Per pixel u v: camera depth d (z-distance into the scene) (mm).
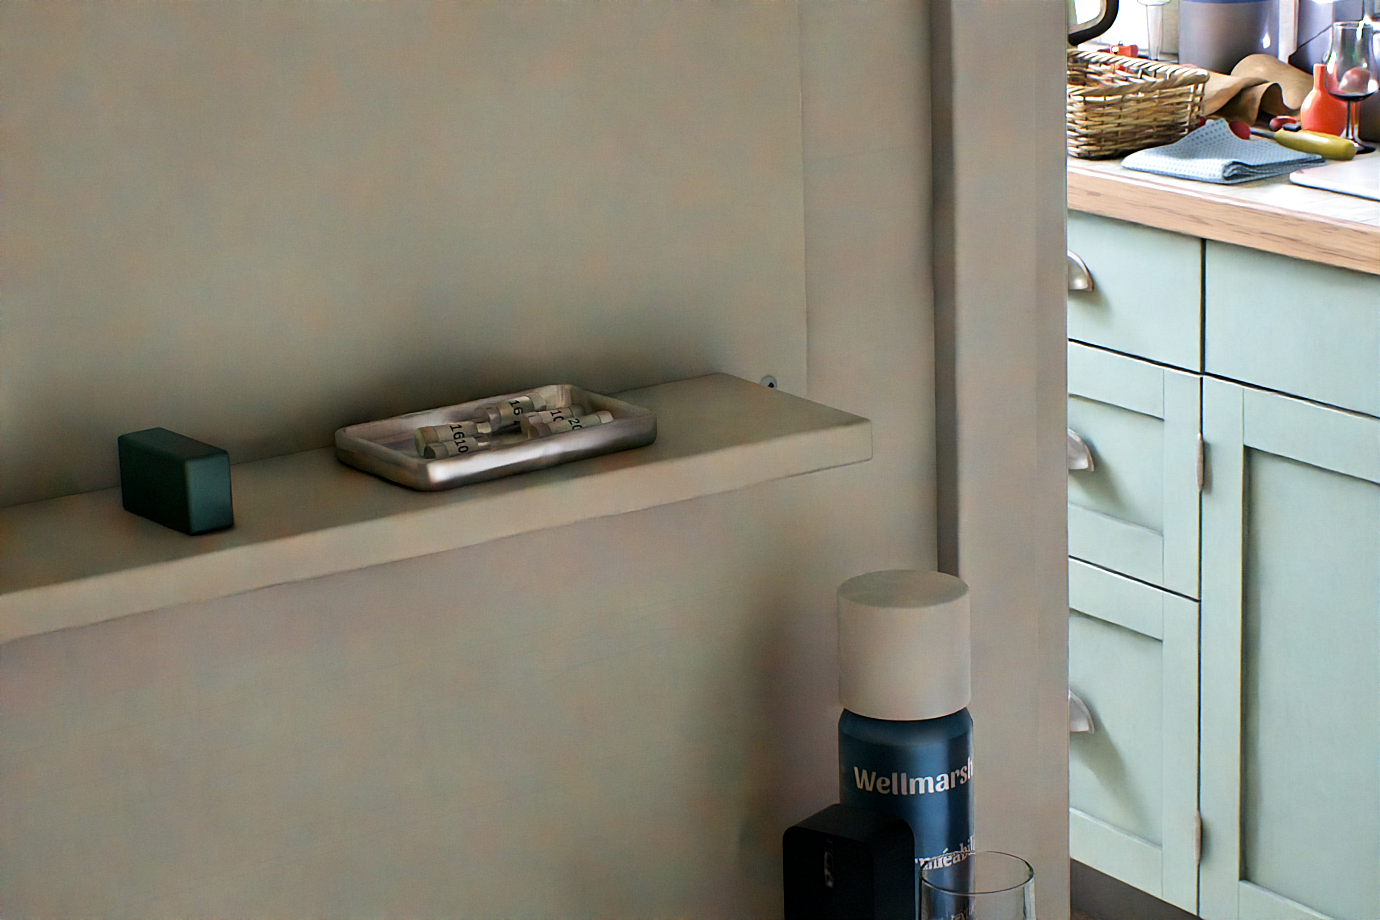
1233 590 3413
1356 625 3281
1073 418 3595
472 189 1218
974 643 1397
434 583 1264
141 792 1213
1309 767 3375
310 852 1258
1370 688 3280
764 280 1298
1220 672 3452
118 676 1199
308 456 1192
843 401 1354
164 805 1220
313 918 1264
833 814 1274
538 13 1218
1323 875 3385
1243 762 3455
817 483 1355
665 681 1333
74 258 1137
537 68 1222
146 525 1113
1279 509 3346
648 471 1167
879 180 1341
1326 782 3357
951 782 1298
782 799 1378
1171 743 3538
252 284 1176
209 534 1100
